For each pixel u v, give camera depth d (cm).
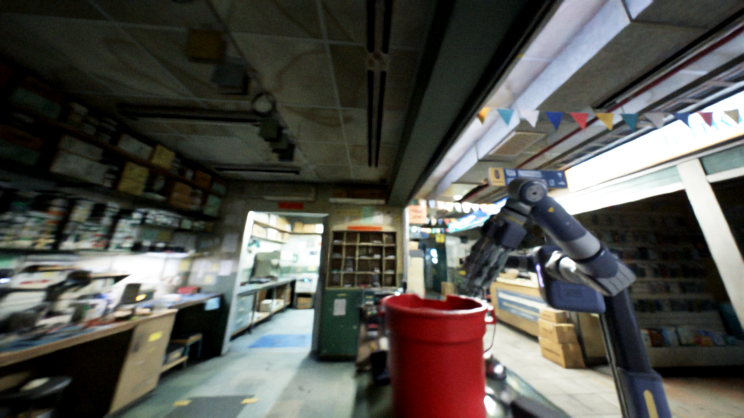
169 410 188.3
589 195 278.6
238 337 363.1
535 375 253.8
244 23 121.7
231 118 194.4
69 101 172.9
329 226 355.7
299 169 310.0
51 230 167.3
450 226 732.0
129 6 114.2
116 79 161.4
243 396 208.2
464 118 133.6
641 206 354.5
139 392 194.5
